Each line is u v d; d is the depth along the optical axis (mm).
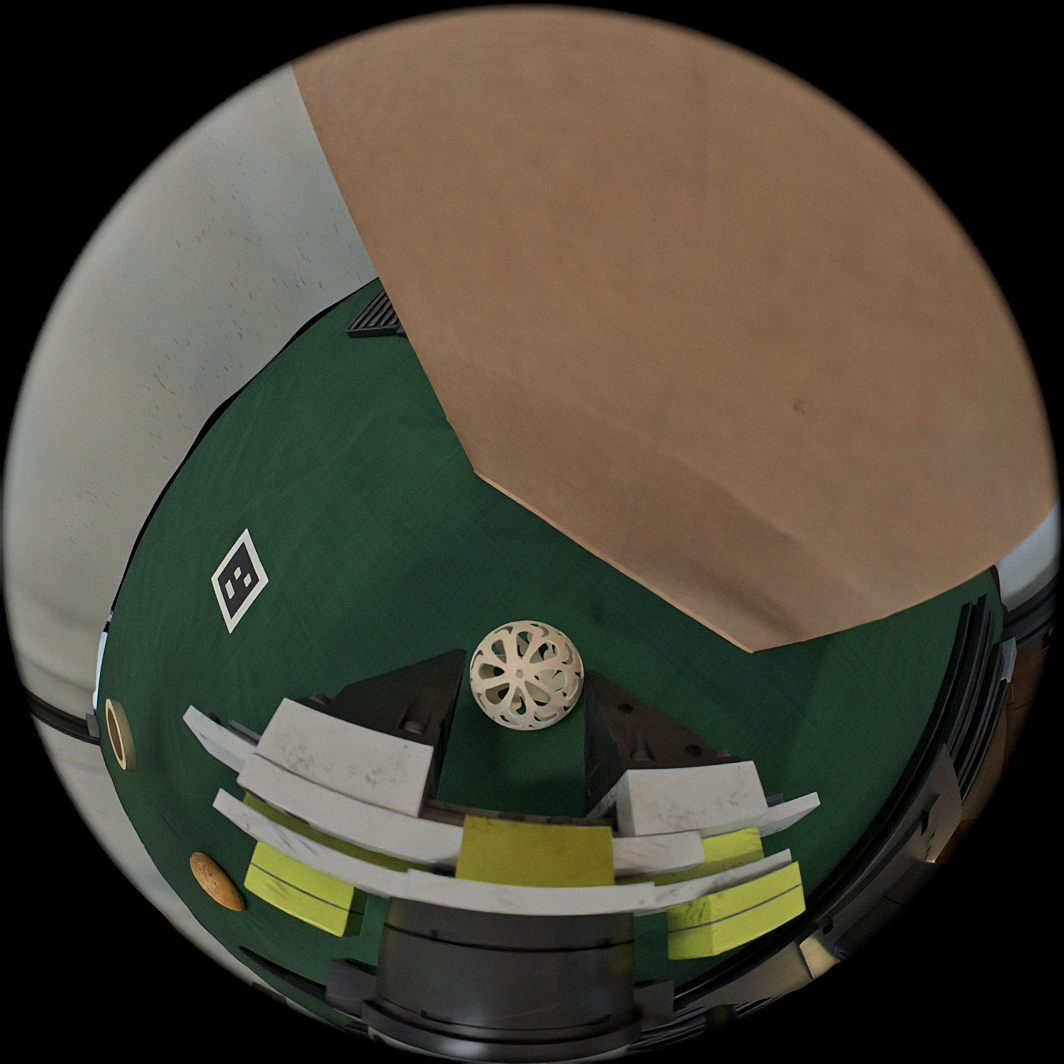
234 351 265
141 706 179
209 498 249
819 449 52
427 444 225
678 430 78
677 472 92
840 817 101
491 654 117
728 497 85
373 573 198
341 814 52
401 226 66
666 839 58
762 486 72
